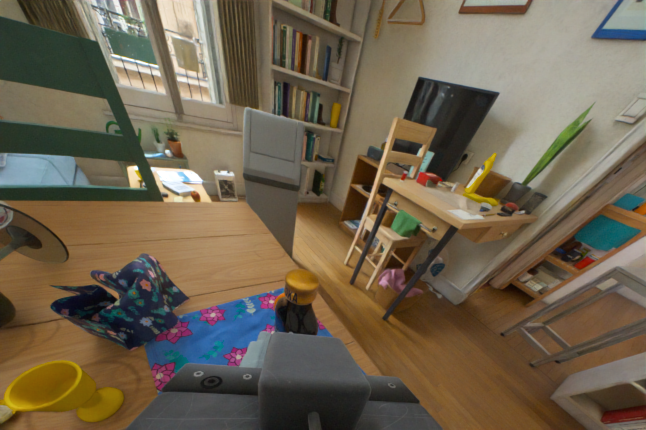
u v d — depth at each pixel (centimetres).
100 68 41.2
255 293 33.9
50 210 36.8
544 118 111.3
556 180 114.6
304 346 6.2
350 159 231.2
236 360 25.6
